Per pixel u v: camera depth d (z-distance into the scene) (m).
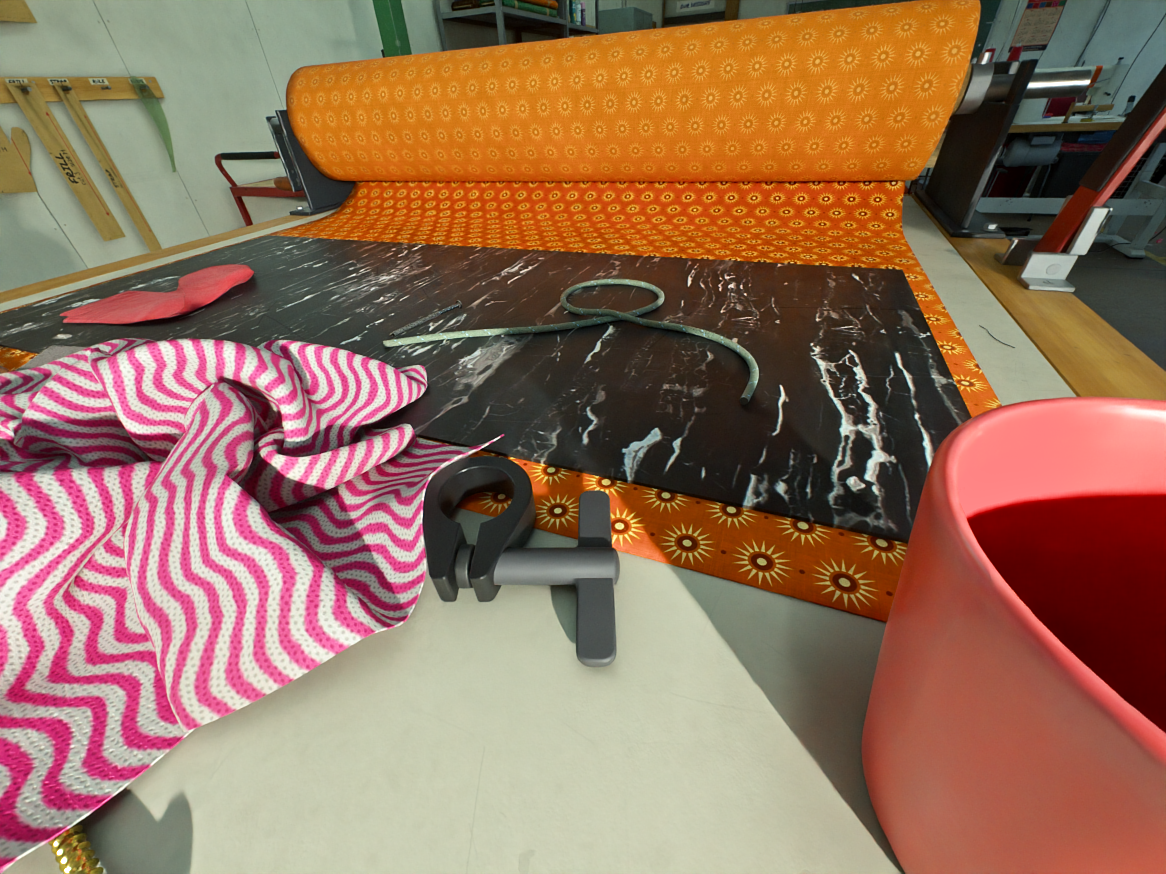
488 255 0.565
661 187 0.687
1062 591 0.123
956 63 0.448
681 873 0.116
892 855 0.116
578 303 0.422
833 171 0.553
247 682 0.148
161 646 0.154
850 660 0.156
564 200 0.728
